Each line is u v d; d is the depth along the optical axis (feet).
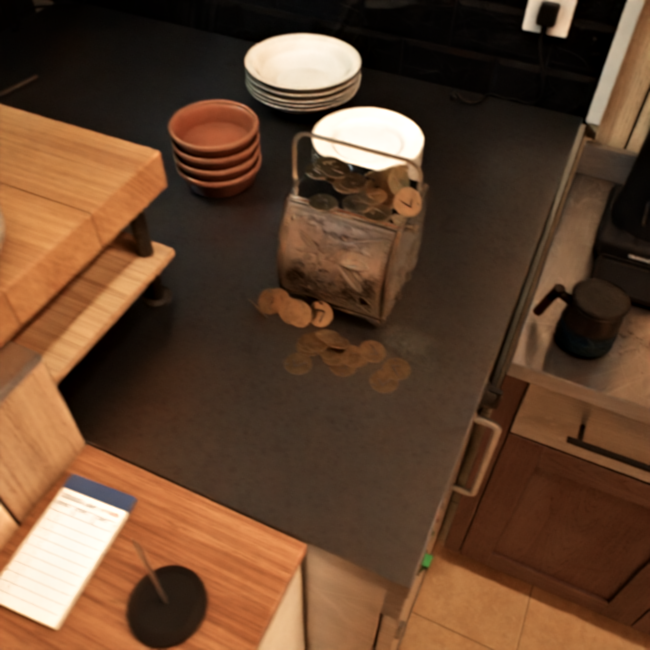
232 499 2.469
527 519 4.604
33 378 2.171
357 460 2.586
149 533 2.342
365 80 4.617
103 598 2.189
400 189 2.689
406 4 4.321
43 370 2.205
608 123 4.295
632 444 3.569
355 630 2.858
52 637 2.106
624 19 3.752
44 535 2.301
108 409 2.735
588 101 4.268
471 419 2.722
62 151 2.623
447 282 3.263
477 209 3.656
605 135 4.358
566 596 5.088
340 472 2.550
